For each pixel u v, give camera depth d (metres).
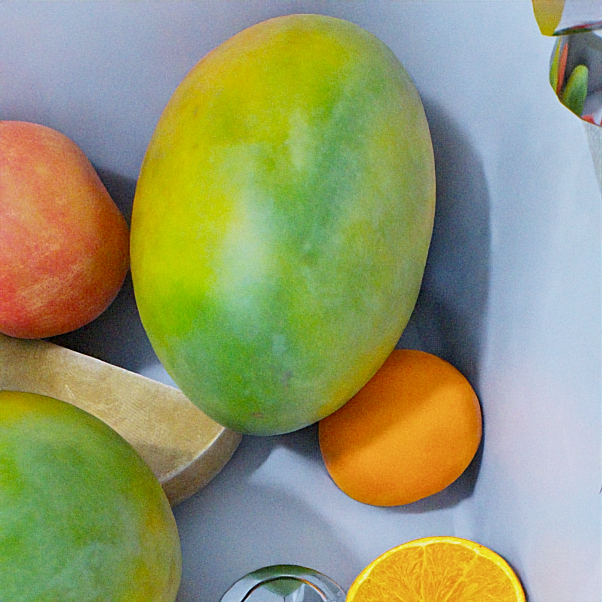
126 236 0.361
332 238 0.285
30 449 0.243
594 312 0.280
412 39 0.347
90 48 0.344
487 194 0.359
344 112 0.287
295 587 0.351
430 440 0.350
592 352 0.281
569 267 0.295
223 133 0.287
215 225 0.287
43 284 0.341
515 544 0.342
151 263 0.305
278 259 0.283
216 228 0.287
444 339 0.414
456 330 0.400
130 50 0.346
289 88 0.287
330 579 0.372
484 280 0.366
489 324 0.362
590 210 0.281
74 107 0.364
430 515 0.387
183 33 0.342
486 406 0.367
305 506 0.386
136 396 0.370
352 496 0.379
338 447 0.366
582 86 0.122
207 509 0.384
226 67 0.296
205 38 0.344
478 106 0.348
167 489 0.363
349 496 0.383
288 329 0.287
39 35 0.338
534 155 0.318
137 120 0.371
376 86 0.295
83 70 0.351
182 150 0.295
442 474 0.360
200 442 0.364
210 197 0.288
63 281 0.344
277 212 0.281
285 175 0.282
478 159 0.360
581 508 0.291
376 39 0.309
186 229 0.292
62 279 0.343
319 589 0.353
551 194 0.306
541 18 0.116
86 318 0.368
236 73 0.293
